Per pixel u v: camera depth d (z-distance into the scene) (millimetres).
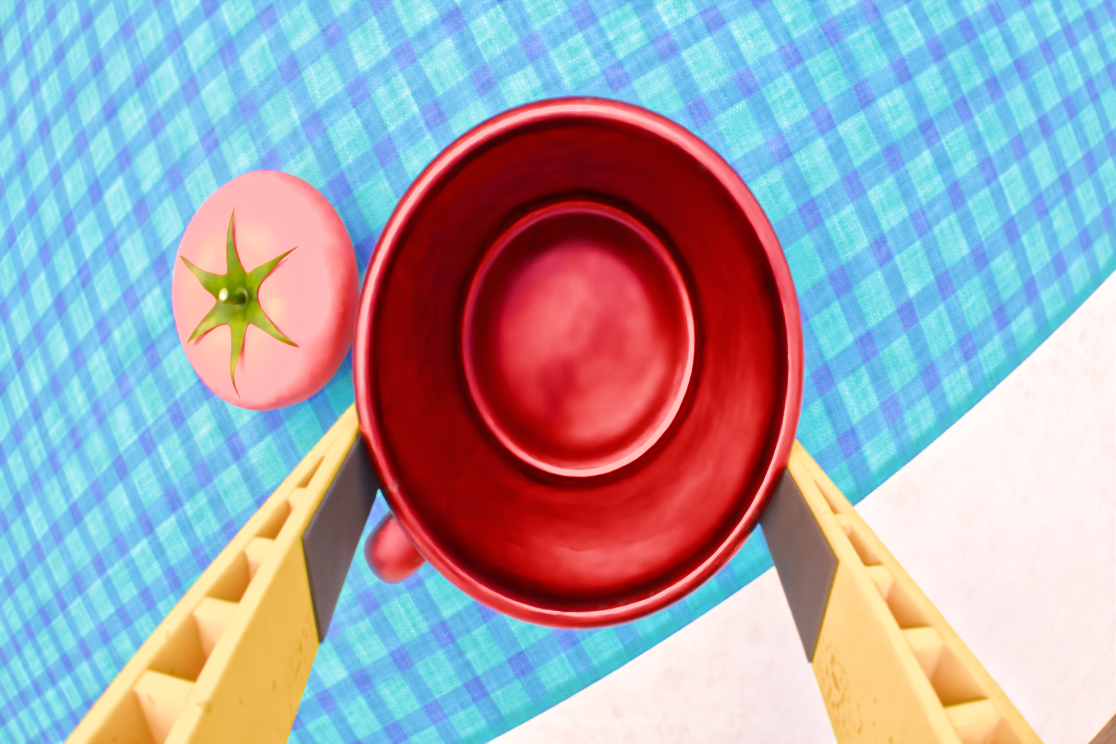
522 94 200
